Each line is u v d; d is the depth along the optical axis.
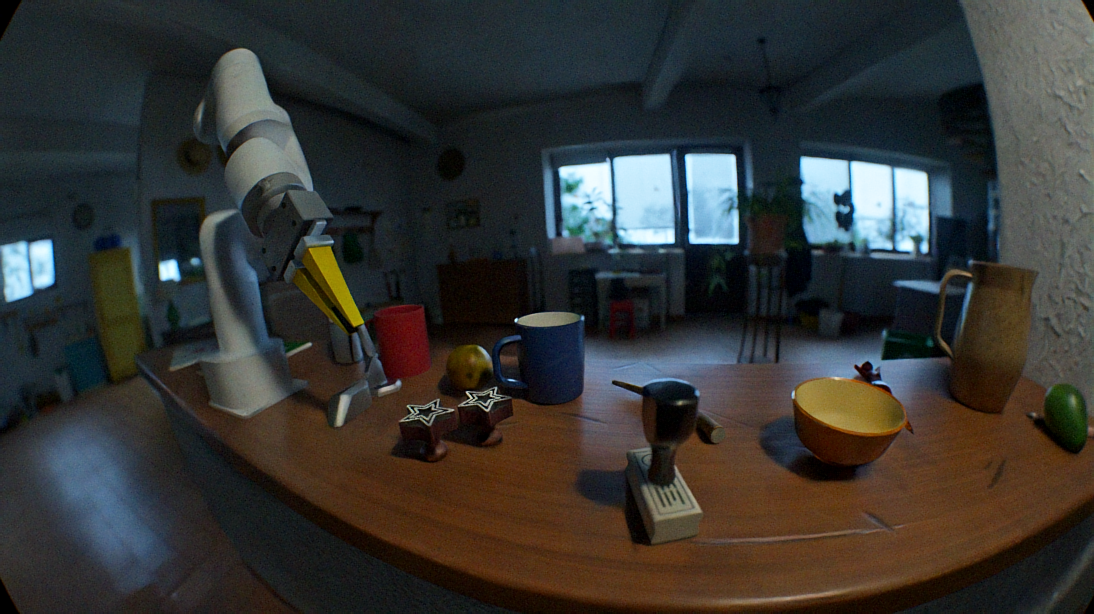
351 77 2.631
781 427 0.281
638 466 0.225
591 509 0.218
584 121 4.150
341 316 0.281
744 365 0.441
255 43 1.426
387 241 4.683
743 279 4.335
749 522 0.180
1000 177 0.226
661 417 0.181
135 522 0.723
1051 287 0.145
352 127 3.770
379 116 3.315
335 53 2.188
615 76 3.446
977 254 2.628
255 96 0.263
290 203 0.251
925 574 0.085
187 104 1.642
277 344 0.404
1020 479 0.086
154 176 1.518
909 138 2.759
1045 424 0.105
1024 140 0.151
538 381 0.374
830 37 1.931
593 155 4.531
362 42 2.151
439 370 0.503
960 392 0.217
